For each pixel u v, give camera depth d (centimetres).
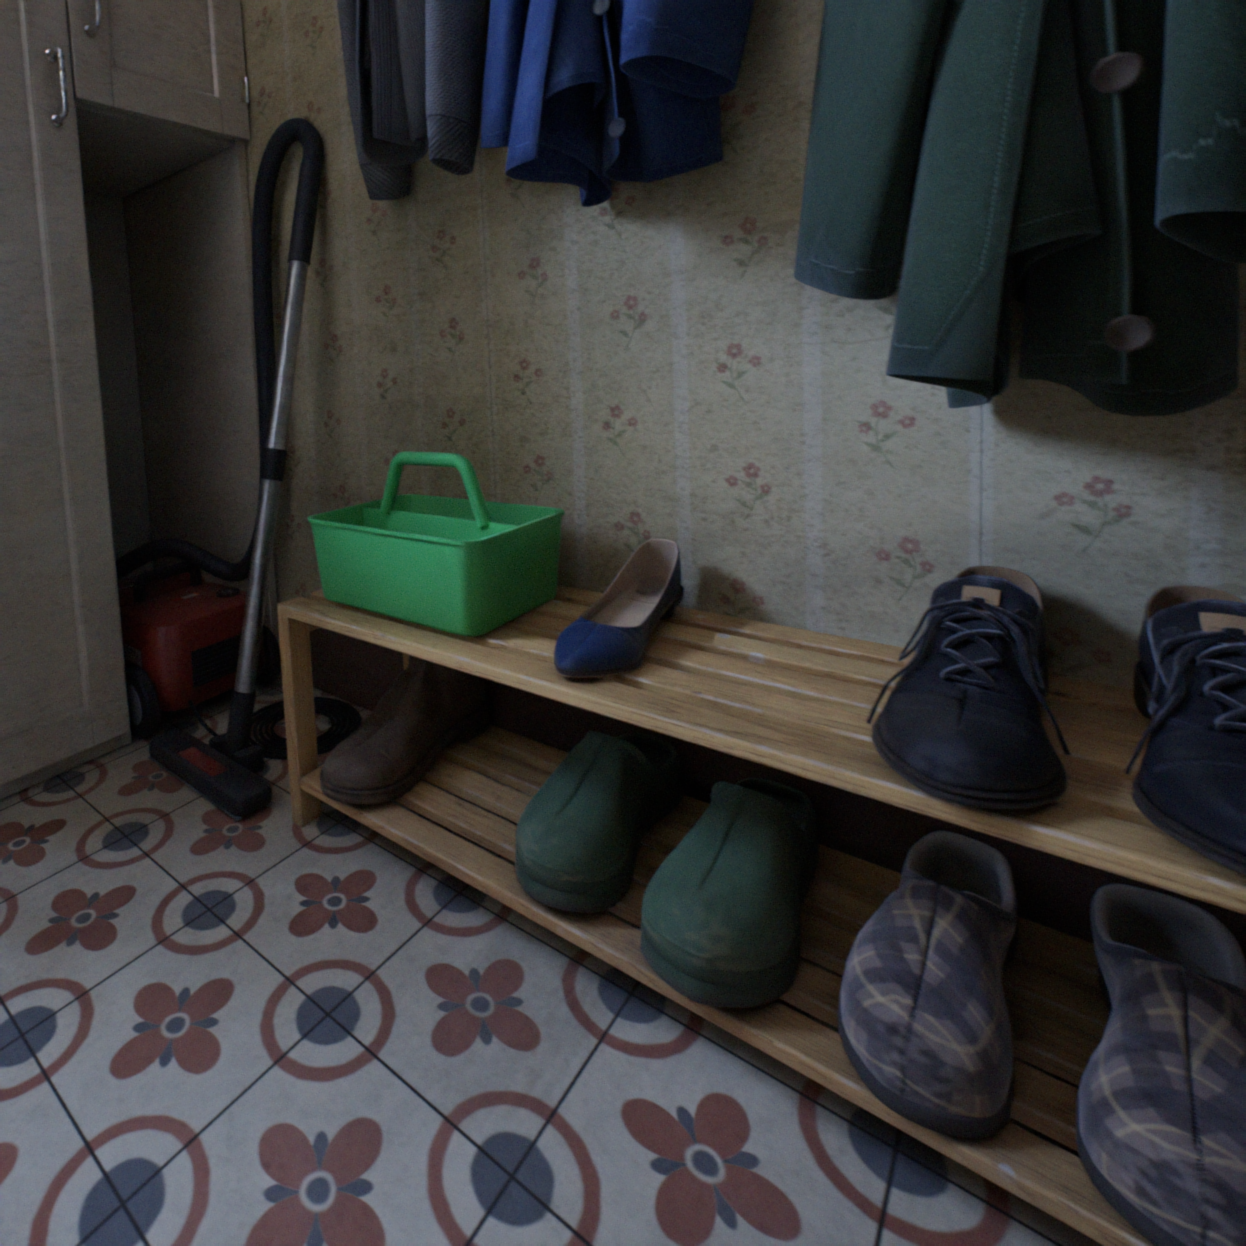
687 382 80.8
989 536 63.6
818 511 72.8
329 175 118.5
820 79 61.4
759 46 72.6
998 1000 50.2
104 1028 64.9
